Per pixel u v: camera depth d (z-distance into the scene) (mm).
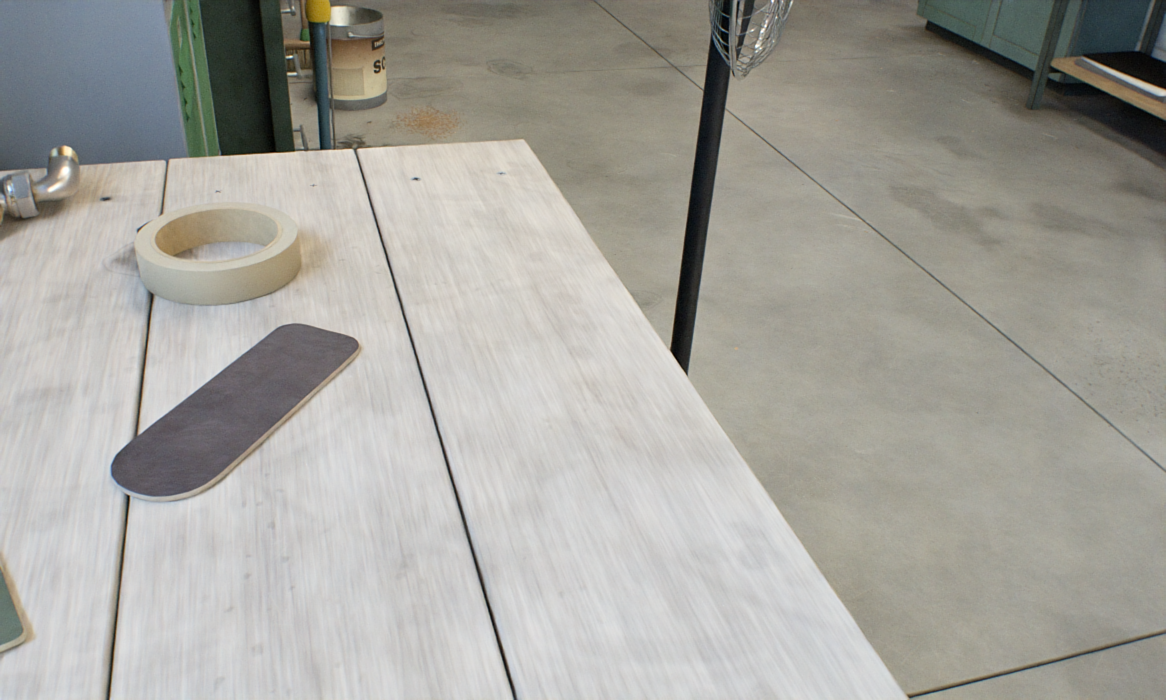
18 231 689
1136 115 3744
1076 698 1439
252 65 2050
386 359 572
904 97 3785
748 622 416
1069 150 3379
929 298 2452
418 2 4705
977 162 3243
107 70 922
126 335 582
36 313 599
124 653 389
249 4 1988
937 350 2247
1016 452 1938
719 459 507
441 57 3985
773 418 2001
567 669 391
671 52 4176
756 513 473
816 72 4012
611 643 403
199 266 606
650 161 3144
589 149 3211
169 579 423
